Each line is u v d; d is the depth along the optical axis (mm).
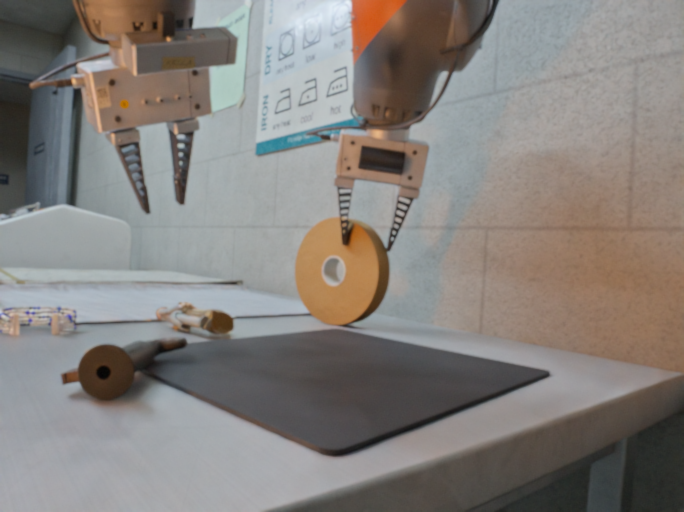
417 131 878
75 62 473
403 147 649
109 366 333
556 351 622
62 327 540
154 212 1917
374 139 648
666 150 571
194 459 252
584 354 610
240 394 356
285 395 360
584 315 640
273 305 899
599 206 630
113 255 1744
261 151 1288
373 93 603
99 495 209
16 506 194
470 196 786
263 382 391
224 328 593
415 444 291
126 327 611
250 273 1317
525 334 704
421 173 660
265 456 262
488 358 537
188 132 537
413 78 589
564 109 670
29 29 3564
